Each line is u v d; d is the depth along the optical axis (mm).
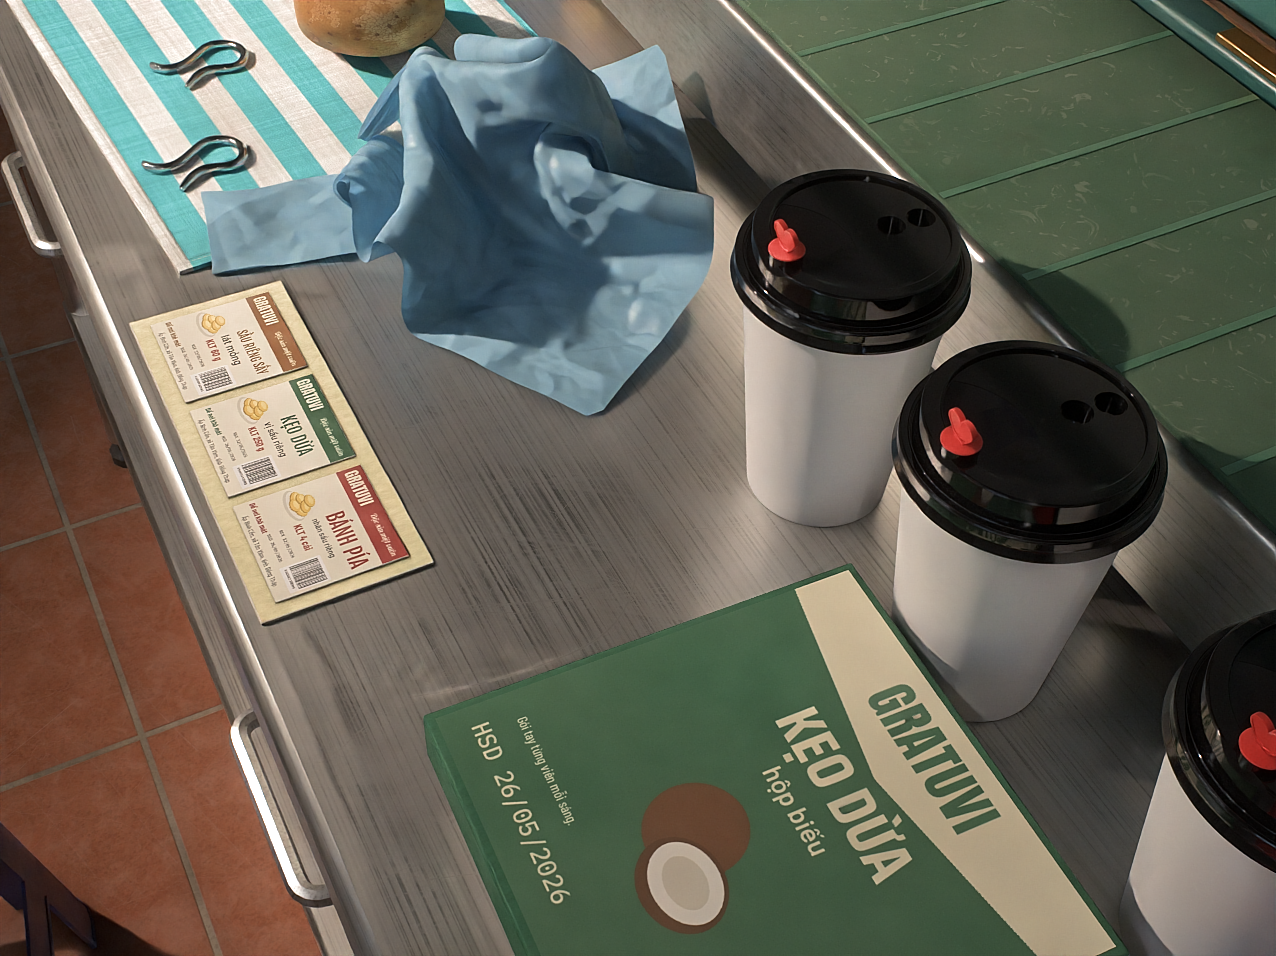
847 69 748
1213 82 749
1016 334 655
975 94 737
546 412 728
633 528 682
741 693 567
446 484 696
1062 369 559
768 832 530
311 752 601
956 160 702
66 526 1741
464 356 752
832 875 520
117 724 1571
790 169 785
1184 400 602
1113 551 526
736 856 523
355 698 618
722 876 518
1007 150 708
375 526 674
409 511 685
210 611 1384
